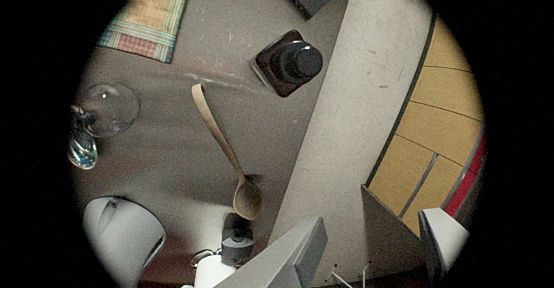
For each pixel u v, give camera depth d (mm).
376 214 2090
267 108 405
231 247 461
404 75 1448
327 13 351
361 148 1649
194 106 371
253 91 385
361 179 1803
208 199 466
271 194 502
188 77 347
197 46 329
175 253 518
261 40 348
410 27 1288
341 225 2023
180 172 421
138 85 331
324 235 85
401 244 2561
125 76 319
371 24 1229
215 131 353
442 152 1121
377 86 1437
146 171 402
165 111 362
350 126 1532
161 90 345
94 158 345
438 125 1173
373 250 2422
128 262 339
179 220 474
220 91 371
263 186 486
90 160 346
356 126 1544
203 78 354
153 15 280
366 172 1780
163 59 311
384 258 2611
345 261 2368
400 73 1433
